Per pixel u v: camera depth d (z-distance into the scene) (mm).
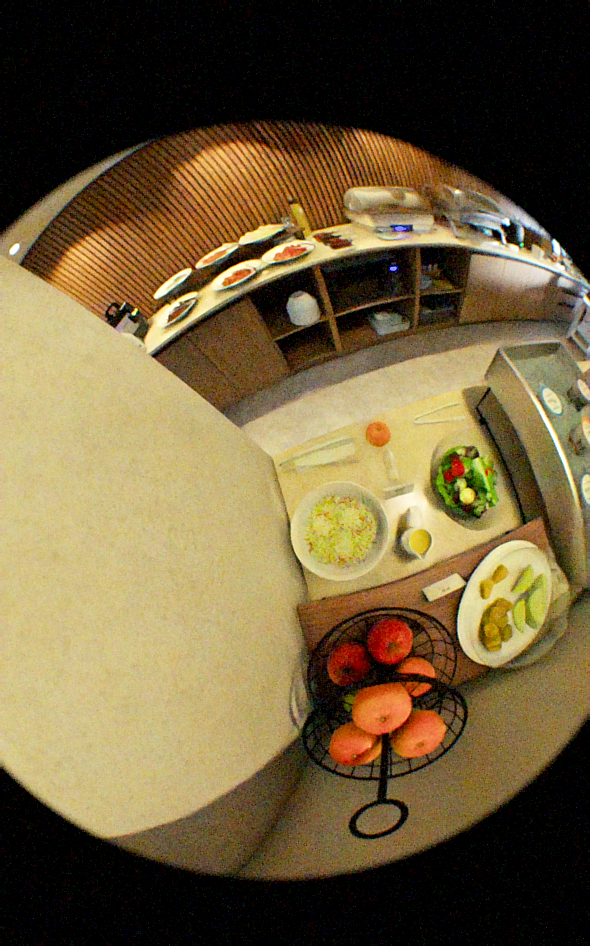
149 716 95
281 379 1663
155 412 223
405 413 493
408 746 109
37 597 72
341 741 143
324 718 334
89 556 116
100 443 147
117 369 176
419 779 94
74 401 125
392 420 504
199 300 1008
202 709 137
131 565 146
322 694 342
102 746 52
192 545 220
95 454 140
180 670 142
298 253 735
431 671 225
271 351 1367
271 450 1628
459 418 421
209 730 128
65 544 101
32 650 54
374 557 421
